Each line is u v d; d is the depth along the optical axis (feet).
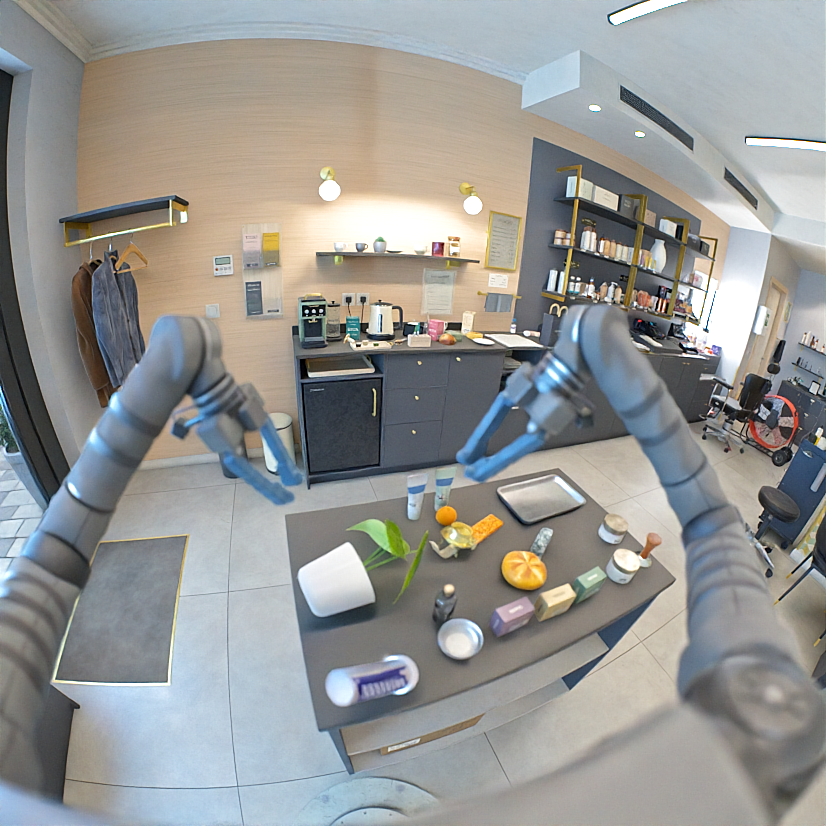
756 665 0.402
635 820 0.178
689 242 8.392
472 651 1.886
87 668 3.139
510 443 8.616
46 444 4.313
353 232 6.465
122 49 2.810
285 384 7.631
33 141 2.407
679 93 3.916
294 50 4.085
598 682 3.752
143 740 2.607
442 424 7.585
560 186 7.021
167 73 3.537
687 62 2.841
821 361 9.734
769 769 0.201
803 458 5.022
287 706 3.462
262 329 6.872
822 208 4.830
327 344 6.281
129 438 1.093
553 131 6.262
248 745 2.928
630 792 0.207
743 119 3.579
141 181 4.532
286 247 6.209
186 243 5.486
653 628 4.407
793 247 7.745
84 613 3.865
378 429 7.147
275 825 2.154
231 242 5.797
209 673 3.650
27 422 3.848
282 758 2.868
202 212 5.302
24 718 0.379
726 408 9.595
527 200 7.086
